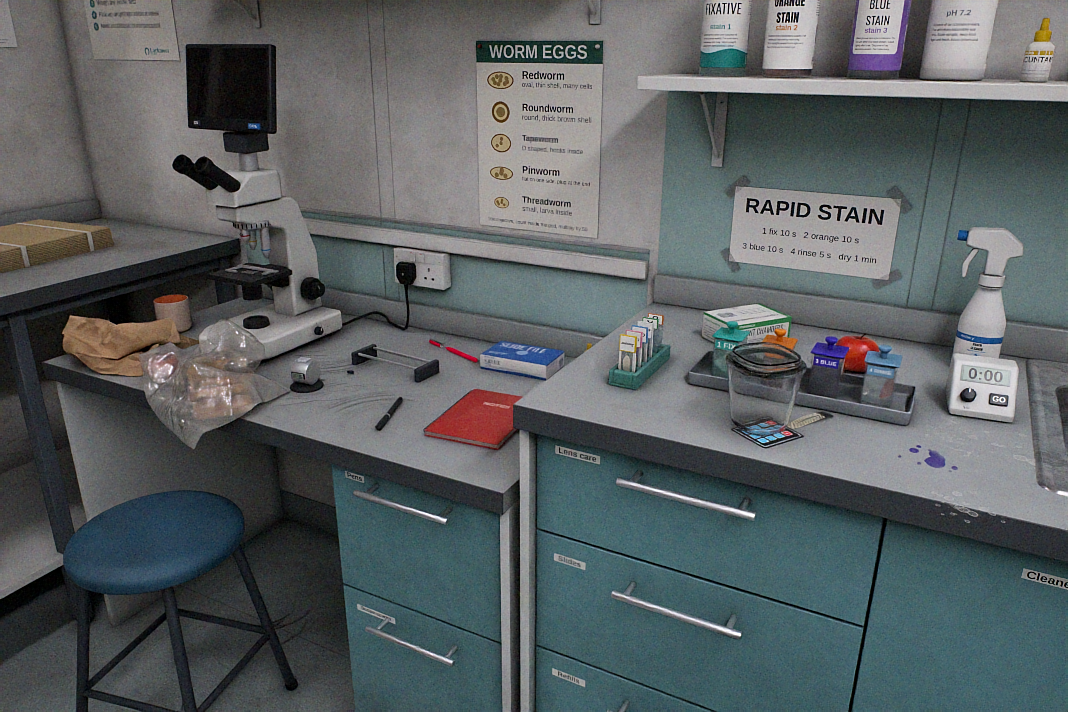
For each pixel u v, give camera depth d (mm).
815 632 1137
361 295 2098
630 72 1598
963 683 1057
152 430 2077
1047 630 985
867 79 1277
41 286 1805
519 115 1739
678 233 1655
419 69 1824
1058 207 1331
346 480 1507
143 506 1679
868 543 1059
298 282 1923
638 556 1242
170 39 2155
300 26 1943
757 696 1219
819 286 1554
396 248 1978
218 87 1699
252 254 2266
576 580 1317
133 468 2046
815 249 1534
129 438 2021
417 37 1801
